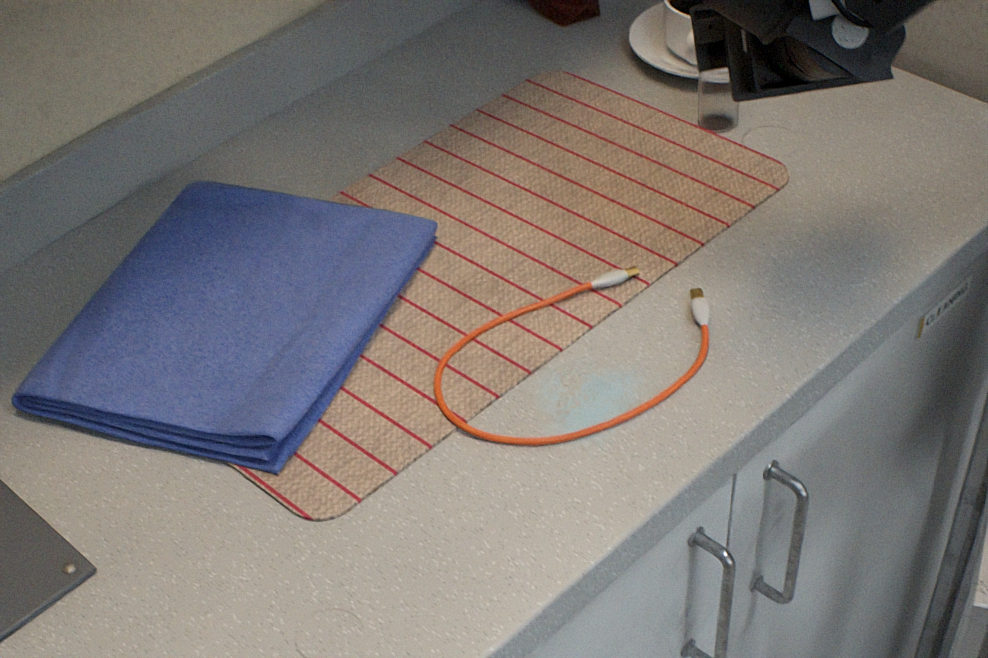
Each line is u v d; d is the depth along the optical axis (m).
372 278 1.040
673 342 0.996
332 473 0.939
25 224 1.133
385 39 1.309
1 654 0.870
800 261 1.043
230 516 0.928
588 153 1.160
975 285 1.178
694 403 0.953
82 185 1.153
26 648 0.871
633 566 0.971
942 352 1.204
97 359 1.016
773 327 0.996
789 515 1.138
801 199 1.095
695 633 1.124
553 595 0.856
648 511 0.892
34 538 0.926
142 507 0.942
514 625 0.843
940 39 1.181
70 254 1.150
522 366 0.990
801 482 1.040
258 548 0.906
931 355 1.187
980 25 1.141
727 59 0.902
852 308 1.002
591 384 0.975
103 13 1.095
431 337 1.021
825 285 1.022
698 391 0.960
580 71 1.257
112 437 0.992
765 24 0.805
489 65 1.280
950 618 1.508
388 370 1.002
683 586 1.054
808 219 1.077
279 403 0.947
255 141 1.234
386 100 1.257
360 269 1.052
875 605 1.466
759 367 0.970
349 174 1.181
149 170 1.195
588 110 1.205
